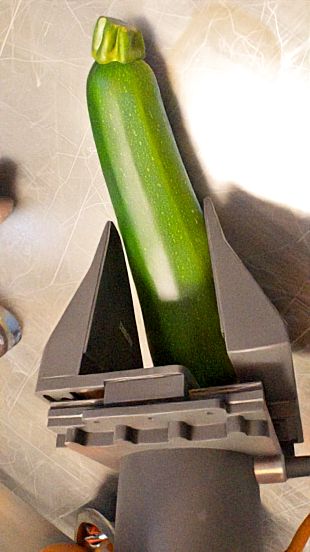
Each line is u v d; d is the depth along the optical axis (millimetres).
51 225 255
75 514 417
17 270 286
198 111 187
